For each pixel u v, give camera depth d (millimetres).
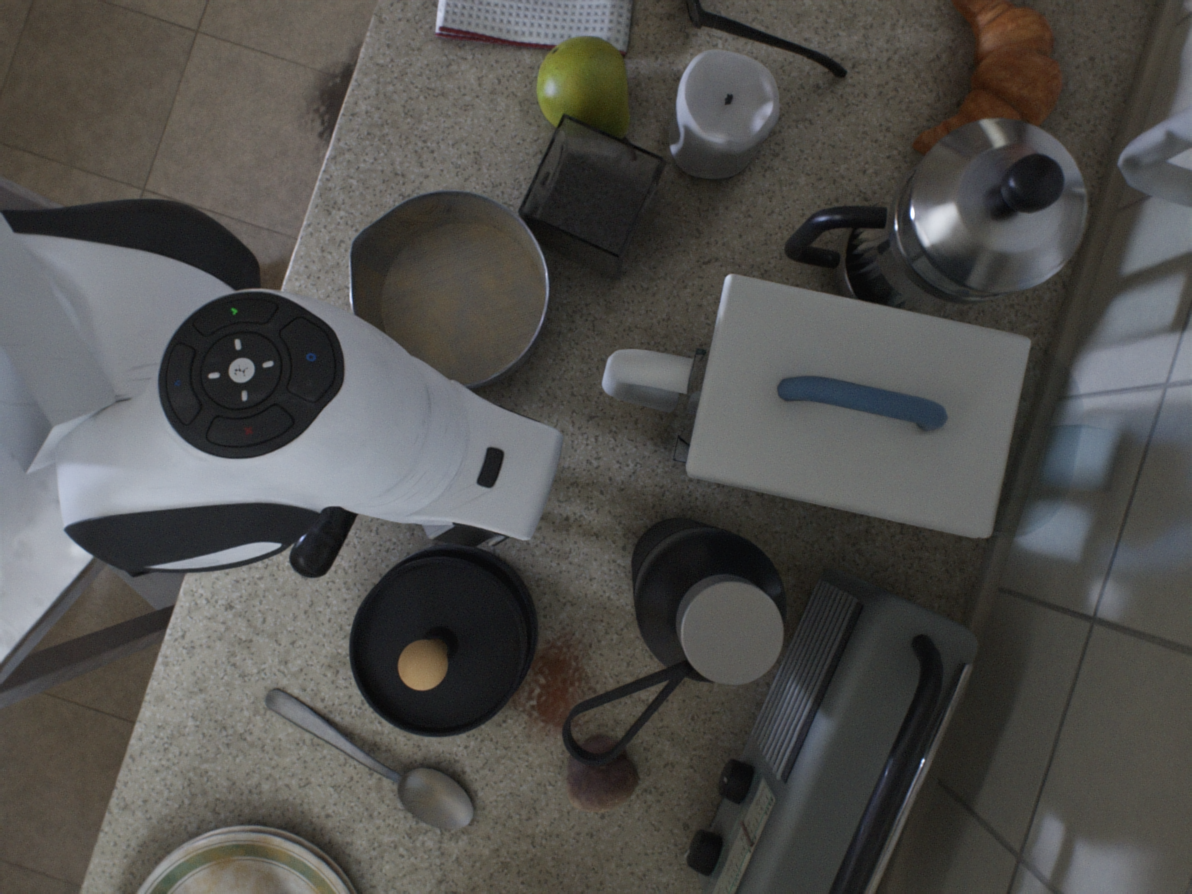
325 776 678
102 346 396
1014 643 618
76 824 1583
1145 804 447
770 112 611
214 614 681
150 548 390
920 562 679
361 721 678
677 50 688
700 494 681
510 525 472
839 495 432
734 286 434
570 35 681
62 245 399
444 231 682
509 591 626
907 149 685
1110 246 663
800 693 584
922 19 687
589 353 683
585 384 683
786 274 684
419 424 410
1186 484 493
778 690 636
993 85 643
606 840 675
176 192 1606
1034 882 513
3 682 948
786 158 686
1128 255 633
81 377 385
